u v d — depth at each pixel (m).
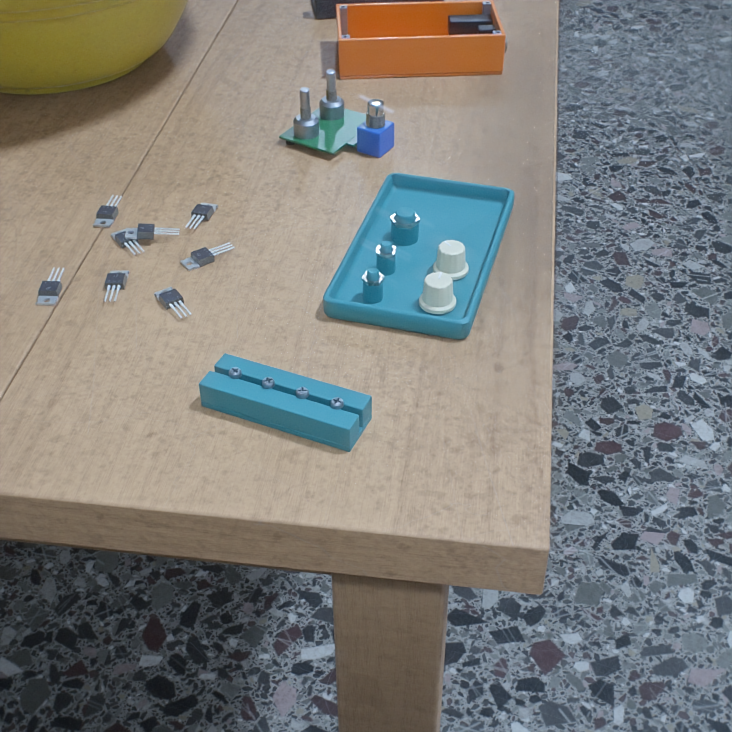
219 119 0.706
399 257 0.578
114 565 1.417
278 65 0.767
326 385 0.483
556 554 1.426
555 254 1.955
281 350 0.524
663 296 1.856
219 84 0.745
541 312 0.546
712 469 1.542
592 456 1.563
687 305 1.836
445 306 0.539
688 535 1.449
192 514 0.445
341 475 0.460
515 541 0.432
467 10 0.782
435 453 0.470
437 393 0.499
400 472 0.461
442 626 0.538
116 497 0.451
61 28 0.664
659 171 2.176
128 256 0.586
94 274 0.574
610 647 1.314
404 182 0.629
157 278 0.571
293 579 1.397
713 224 2.027
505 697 1.263
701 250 1.961
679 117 2.350
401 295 0.552
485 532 0.435
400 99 0.725
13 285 0.567
